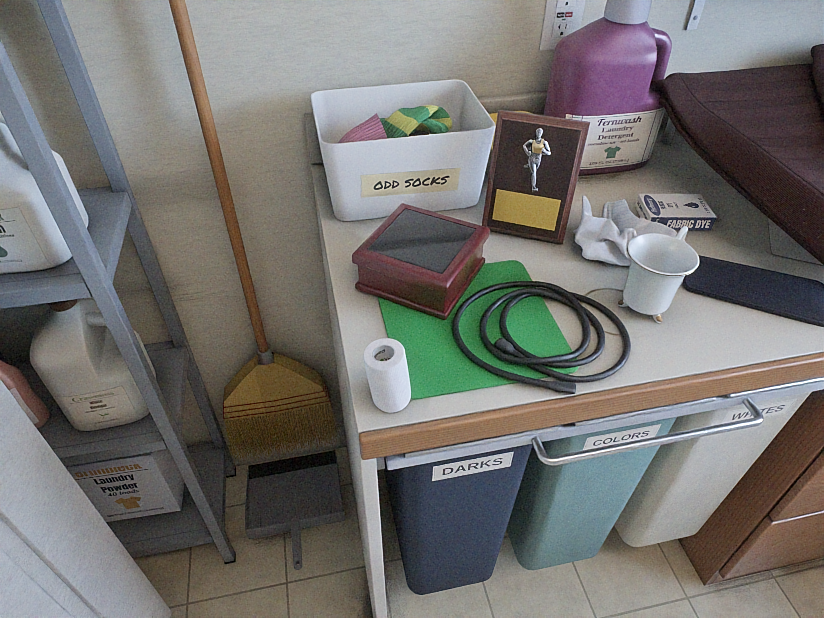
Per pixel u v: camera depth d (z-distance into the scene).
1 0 0.806
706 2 1.018
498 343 0.701
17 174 0.773
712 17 1.039
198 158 1.016
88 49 0.868
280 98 0.976
